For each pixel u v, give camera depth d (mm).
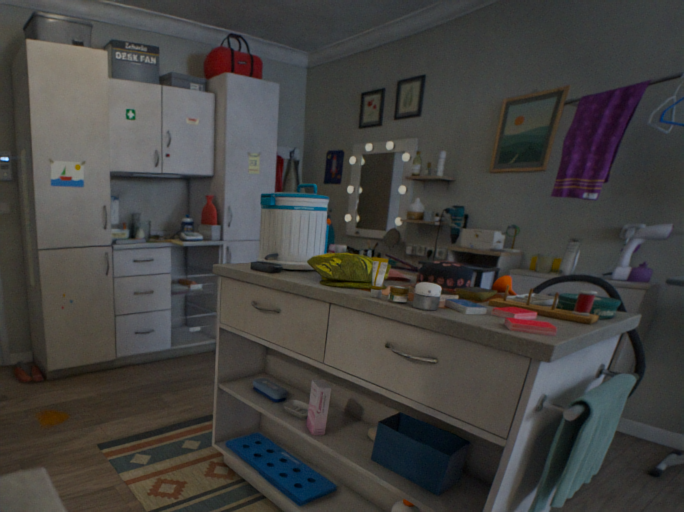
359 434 1472
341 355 1276
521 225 2560
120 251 2953
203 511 1725
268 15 2949
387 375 1143
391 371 1129
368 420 1545
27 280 3120
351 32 3170
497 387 885
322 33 3220
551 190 2386
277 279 1439
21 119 2598
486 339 876
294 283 1373
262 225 1648
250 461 1842
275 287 1455
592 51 2149
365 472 1269
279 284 1435
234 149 3124
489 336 869
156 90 2842
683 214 1978
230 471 1993
